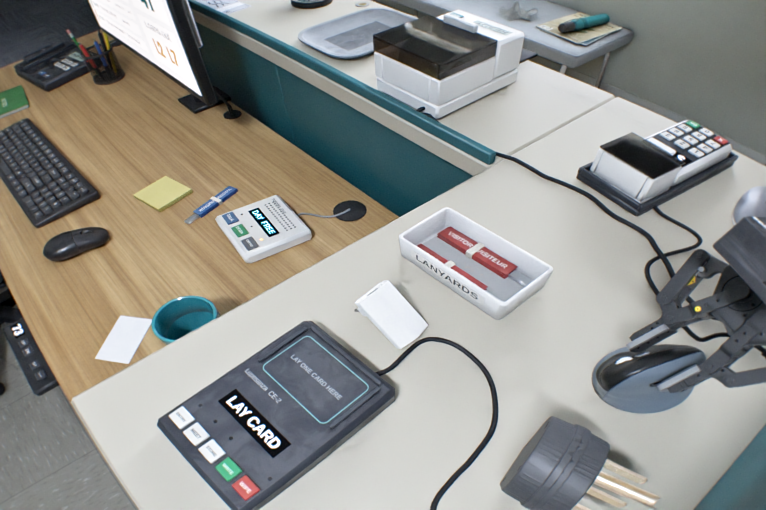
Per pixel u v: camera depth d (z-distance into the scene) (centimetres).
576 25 190.1
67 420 138.6
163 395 46.3
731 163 63.5
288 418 41.8
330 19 98.7
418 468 41.0
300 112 101.3
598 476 32.8
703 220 58.1
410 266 55.4
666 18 185.3
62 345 74.9
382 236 58.7
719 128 198.6
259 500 37.7
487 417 43.6
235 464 39.2
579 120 72.4
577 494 31.2
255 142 107.3
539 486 32.0
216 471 39.0
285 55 88.9
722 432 41.1
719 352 35.6
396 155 84.0
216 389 43.9
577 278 53.3
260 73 103.8
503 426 43.0
